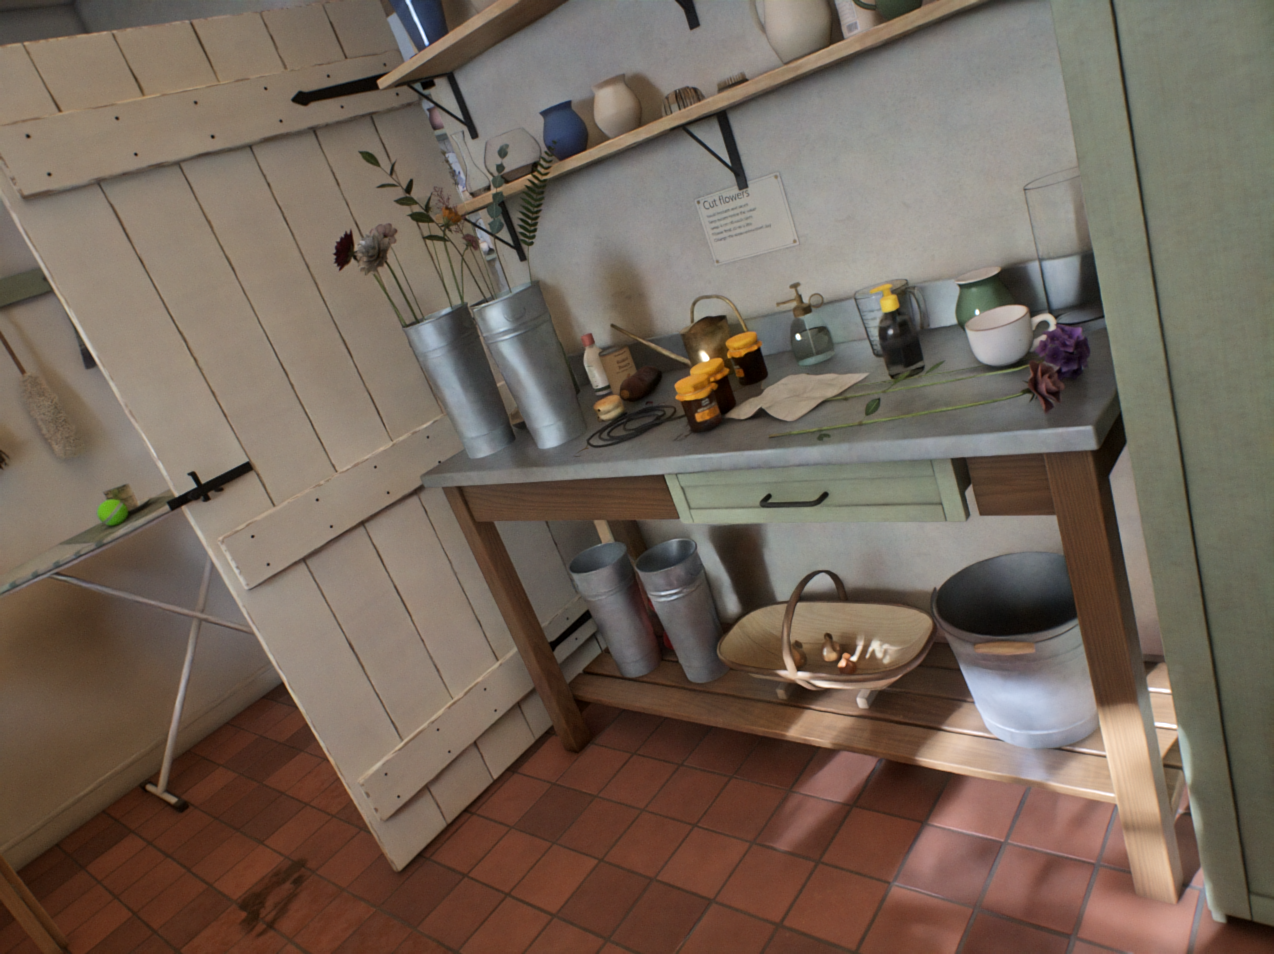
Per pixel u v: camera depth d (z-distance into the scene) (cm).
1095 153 96.1
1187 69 88.3
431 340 197.5
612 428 188.5
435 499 228.2
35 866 288.9
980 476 127.8
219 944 219.0
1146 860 141.8
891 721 184.6
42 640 297.7
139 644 319.5
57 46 169.2
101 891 260.7
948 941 150.9
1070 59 93.3
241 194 193.9
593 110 200.2
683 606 212.1
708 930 170.7
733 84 163.0
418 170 226.5
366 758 212.8
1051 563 170.1
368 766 213.1
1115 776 137.6
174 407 183.1
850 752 202.2
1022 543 187.5
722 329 194.2
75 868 278.5
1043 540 184.3
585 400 225.2
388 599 217.9
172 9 276.7
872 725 184.6
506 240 236.9
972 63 149.5
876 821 180.8
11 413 293.1
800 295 177.9
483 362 204.5
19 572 270.1
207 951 218.2
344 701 209.0
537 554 252.4
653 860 192.9
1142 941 139.2
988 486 127.8
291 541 198.2
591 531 267.9
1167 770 148.3
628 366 213.4
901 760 174.4
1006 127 151.1
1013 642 149.7
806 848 180.8
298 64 203.9
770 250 189.9
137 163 176.9
